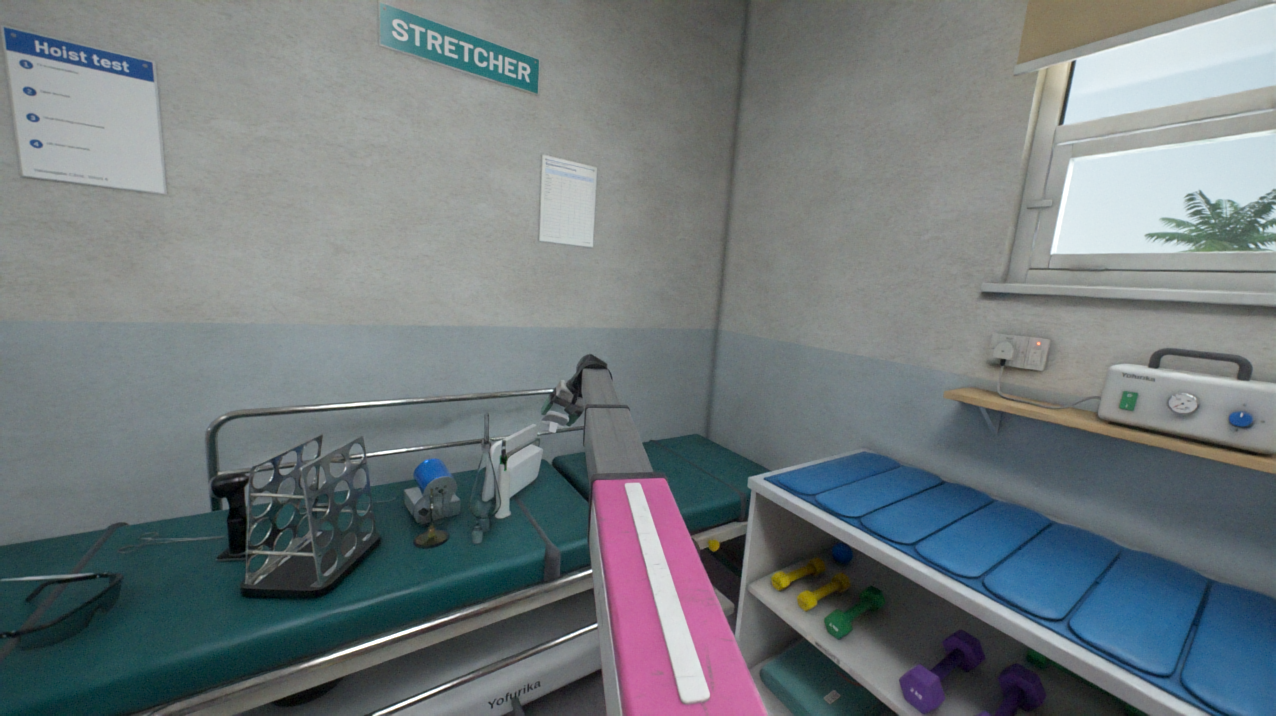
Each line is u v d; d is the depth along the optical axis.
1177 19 0.937
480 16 1.421
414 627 0.892
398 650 0.911
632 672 0.339
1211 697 0.611
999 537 0.994
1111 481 1.076
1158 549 1.015
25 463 1.052
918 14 1.410
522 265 1.627
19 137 0.969
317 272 1.298
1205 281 0.982
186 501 1.221
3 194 0.972
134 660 0.716
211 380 1.209
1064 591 0.818
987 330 1.277
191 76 1.097
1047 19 1.118
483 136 1.484
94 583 0.869
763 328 1.969
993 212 1.259
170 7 1.060
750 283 2.026
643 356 1.995
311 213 1.268
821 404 1.735
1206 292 0.931
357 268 1.350
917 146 1.422
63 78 0.988
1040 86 1.192
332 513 0.915
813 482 1.210
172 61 1.076
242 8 1.126
